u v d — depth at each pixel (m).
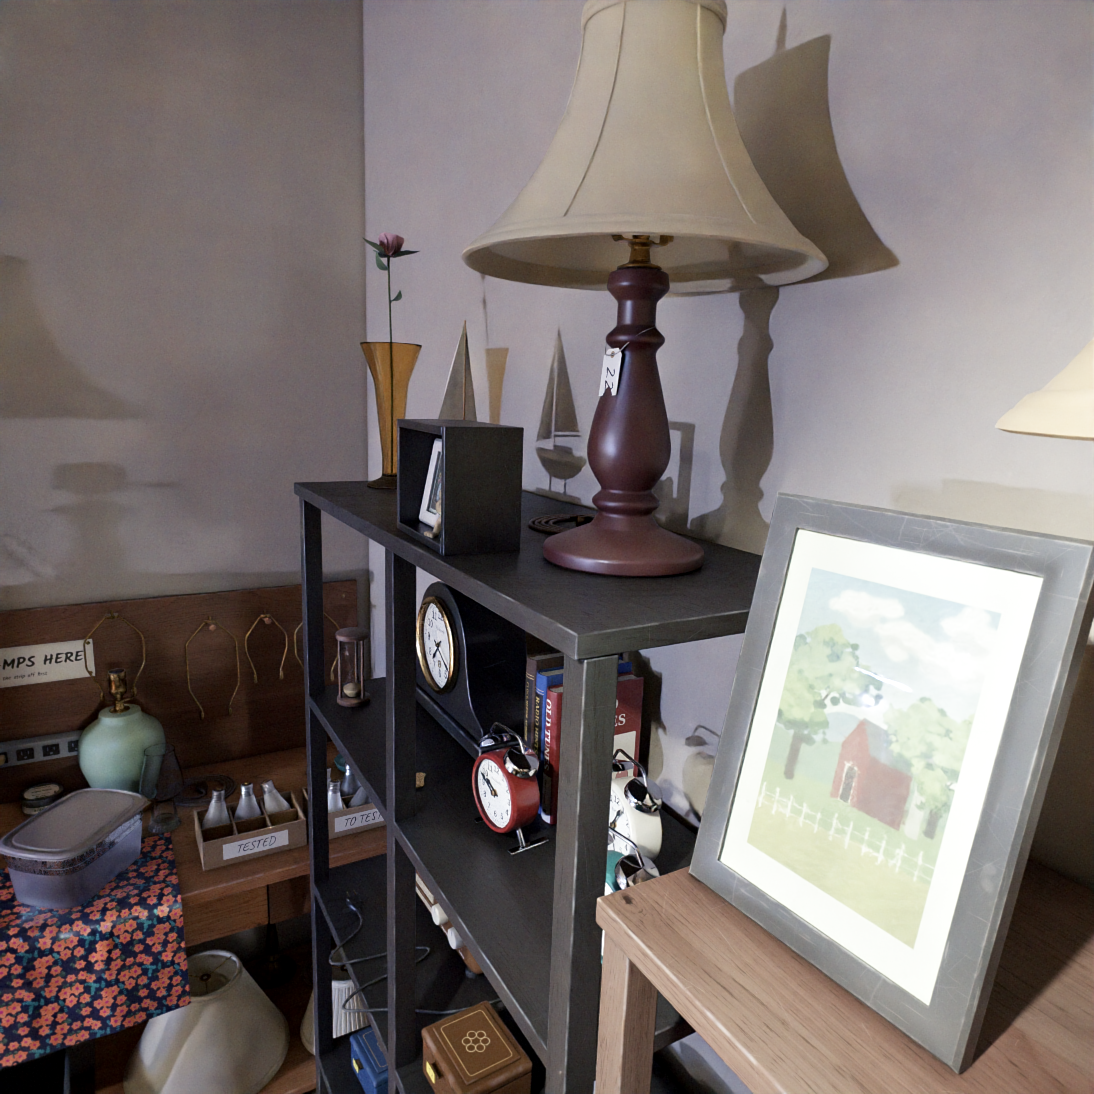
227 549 1.954
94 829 1.495
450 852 0.909
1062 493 0.581
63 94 1.617
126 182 1.700
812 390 0.777
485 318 1.407
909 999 0.428
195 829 1.692
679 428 0.959
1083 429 0.263
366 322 2.014
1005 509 0.619
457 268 1.498
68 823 1.512
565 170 0.631
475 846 0.922
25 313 1.657
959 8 0.623
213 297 1.828
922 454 0.678
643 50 0.630
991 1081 0.404
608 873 0.704
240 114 1.783
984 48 0.608
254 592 1.987
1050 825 0.606
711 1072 0.993
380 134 1.822
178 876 1.560
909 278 0.677
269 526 1.994
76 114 1.634
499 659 1.171
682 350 0.944
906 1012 0.426
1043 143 0.576
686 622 0.586
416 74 1.607
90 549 1.804
